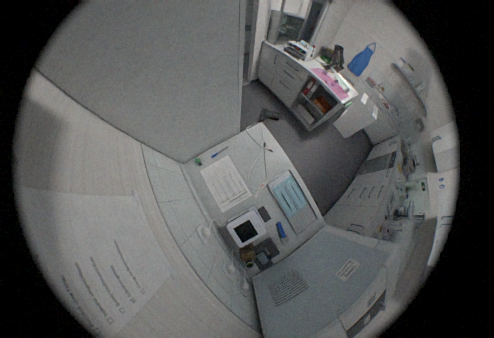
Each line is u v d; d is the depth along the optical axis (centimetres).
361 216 73.5
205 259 31.0
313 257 38.5
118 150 20.7
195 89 29.1
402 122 83.5
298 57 107.8
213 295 20.0
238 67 29.1
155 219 23.4
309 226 55.9
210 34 15.9
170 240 23.6
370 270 12.1
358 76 140.7
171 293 11.9
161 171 39.2
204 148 67.3
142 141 33.2
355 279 14.0
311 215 58.9
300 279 30.8
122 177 19.2
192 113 37.4
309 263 36.6
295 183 64.2
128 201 17.8
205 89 31.0
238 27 16.3
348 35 88.7
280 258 52.6
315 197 146.2
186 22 11.2
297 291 25.5
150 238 18.0
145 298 7.1
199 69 23.7
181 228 31.4
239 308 21.4
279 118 181.3
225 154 69.8
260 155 69.5
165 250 19.7
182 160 64.4
